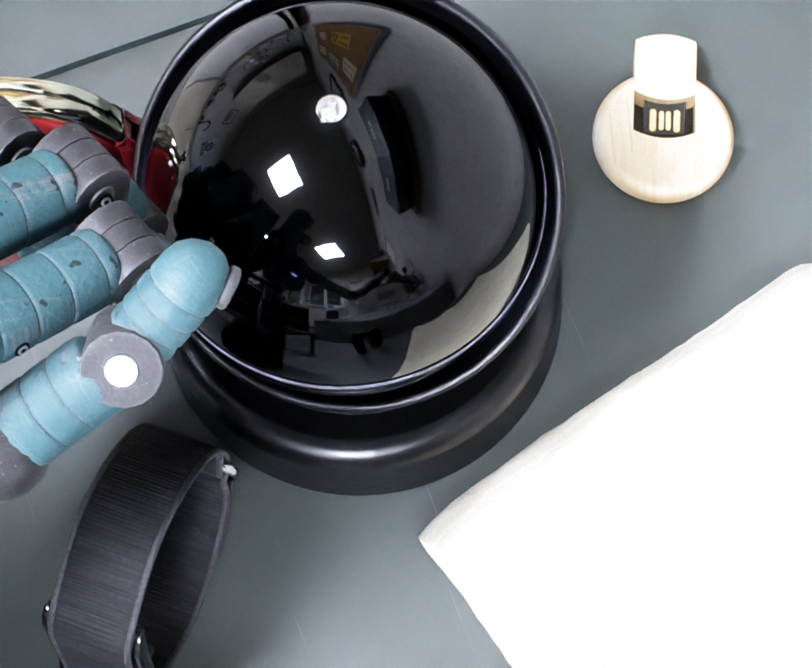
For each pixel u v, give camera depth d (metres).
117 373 0.390
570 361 0.552
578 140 0.575
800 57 0.582
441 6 0.471
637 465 0.529
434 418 0.517
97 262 0.399
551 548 0.525
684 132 0.569
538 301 0.482
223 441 0.542
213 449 0.491
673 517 0.524
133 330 0.389
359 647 0.527
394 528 0.538
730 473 0.526
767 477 0.525
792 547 0.521
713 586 0.518
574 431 0.535
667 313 0.556
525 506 0.527
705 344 0.539
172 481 0.471
